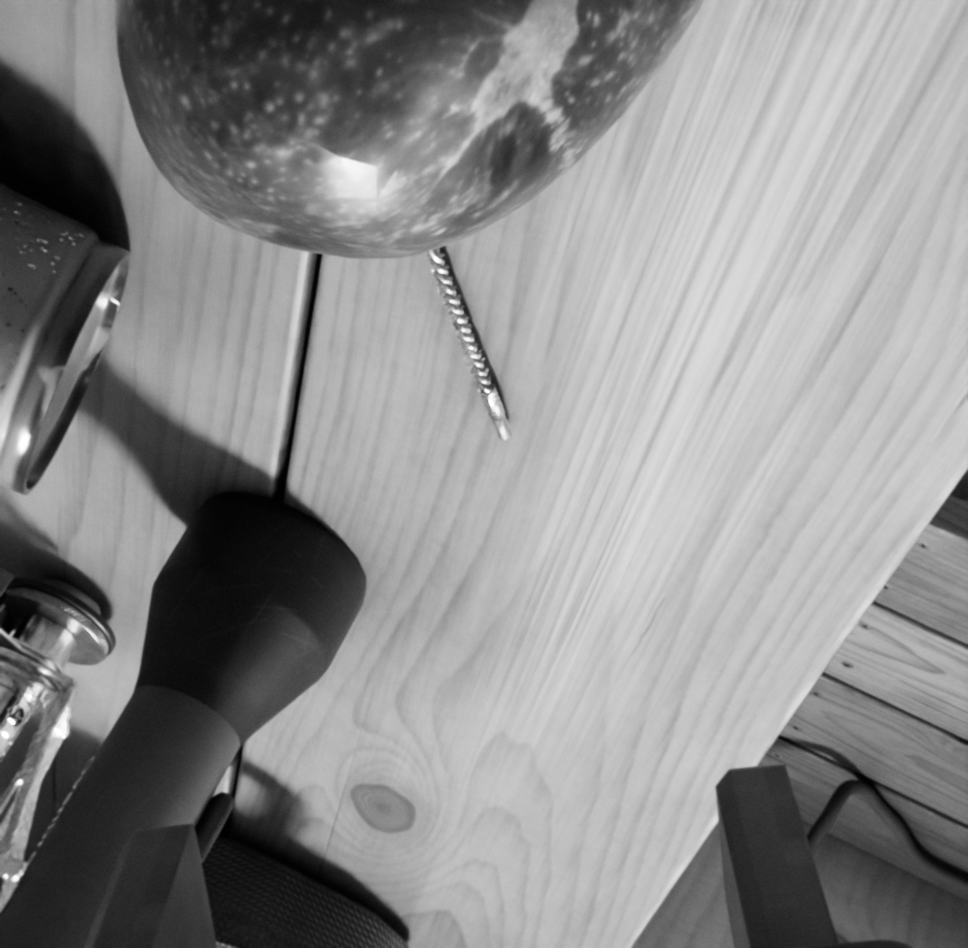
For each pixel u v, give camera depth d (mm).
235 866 759
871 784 1528
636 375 455
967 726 1412
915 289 398
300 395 520
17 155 488
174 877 262
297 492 557
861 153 377
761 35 365
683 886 1580
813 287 410
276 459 550
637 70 316
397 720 642
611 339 449
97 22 437
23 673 640
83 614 649
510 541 532
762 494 471
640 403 463
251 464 556
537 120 305
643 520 499
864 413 433
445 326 470
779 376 435
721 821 267
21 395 459
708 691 550
